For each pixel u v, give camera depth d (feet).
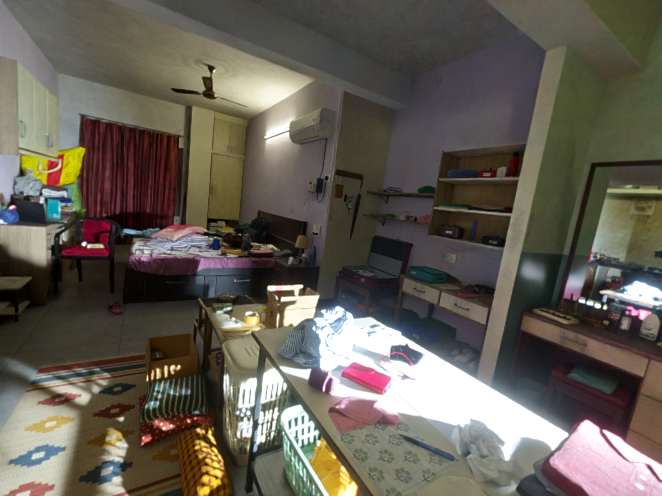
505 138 8.725
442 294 8.275
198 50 11.911
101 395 5.828
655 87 6.178
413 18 8.337
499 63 8.947
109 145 18.251
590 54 5.985
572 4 4.760
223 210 22.201
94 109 17.889
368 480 2.010
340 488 3.302
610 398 5.478
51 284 11.075
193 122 20.133
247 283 12.457
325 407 2.683
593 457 2.083
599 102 6.920
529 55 8.248
